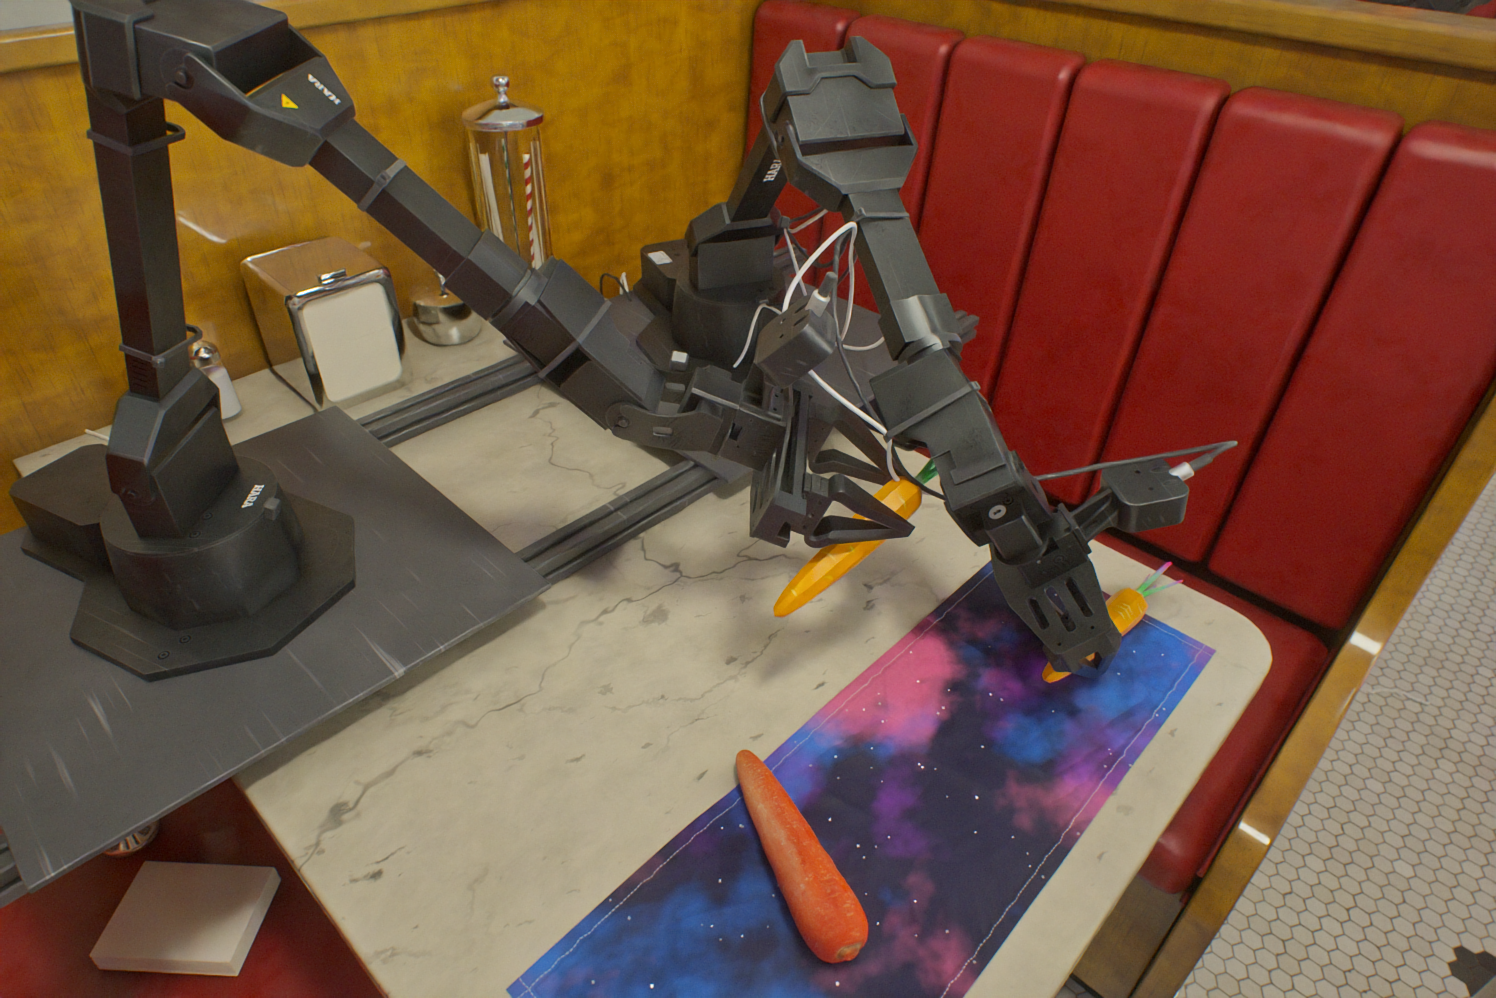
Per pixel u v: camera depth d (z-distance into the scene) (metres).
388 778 0.654
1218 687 0.730
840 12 1.329
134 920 0.834
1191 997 1.267
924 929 0.572
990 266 1.284
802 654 0.751
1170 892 0.959
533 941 0.564
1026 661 0.748
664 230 1.480
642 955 0.557
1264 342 1.074
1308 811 1.501
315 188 1.054
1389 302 0.974
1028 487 0.607
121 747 0.628
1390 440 1.022
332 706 0.657
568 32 1.200
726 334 1.009
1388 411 1.013
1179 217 1.101
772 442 0.626
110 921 0.833
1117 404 1.250
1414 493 1.027
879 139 0.713
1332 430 1.059
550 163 1.268
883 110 0.711
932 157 1.288
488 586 0.757
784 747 0.678
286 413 1.024
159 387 0.624
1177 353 1.149
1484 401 1.012
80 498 0.755
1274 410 1.123
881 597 0.805
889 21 1.283
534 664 0.739
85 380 0.969
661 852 0.610
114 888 0.885
